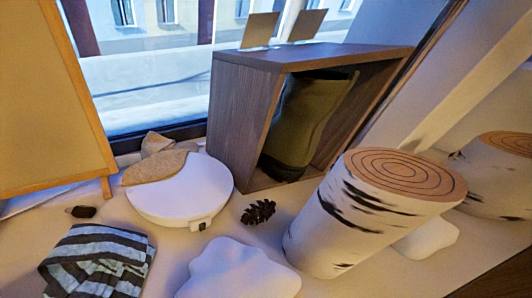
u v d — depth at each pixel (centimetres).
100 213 39.3
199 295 22.9
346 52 25.6
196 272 26.2
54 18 24.5
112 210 39.7
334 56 23.9
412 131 36.2
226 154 43.1
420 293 24.6
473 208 32.5
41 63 27.3
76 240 26.1
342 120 36.5
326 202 20.3
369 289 25.4
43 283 28.8
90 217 37.9
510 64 33.0
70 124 34.3
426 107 33.7
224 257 26.2
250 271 24.2
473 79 30.9
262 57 26.9
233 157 40.3
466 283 25.3
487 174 30.1
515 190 28.5
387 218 16.4
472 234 30.5
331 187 19.8
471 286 50.0
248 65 28.7
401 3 32.4
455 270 26.5
